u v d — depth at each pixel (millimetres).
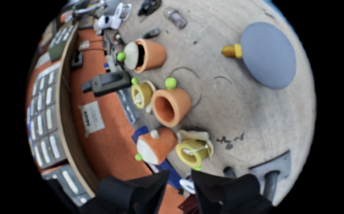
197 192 52
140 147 162
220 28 69
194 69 118
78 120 313
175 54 130
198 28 87
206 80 112
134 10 149
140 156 160
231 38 67
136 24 166
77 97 344
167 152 172
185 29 100
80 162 180
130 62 127
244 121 90
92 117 366
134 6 141
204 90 120
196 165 128
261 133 73
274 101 54
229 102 99
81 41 440
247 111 84
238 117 95
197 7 69
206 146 125
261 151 74
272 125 60
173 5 87
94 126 356
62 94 205
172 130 205
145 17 137
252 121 81
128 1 147
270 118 61
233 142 108
